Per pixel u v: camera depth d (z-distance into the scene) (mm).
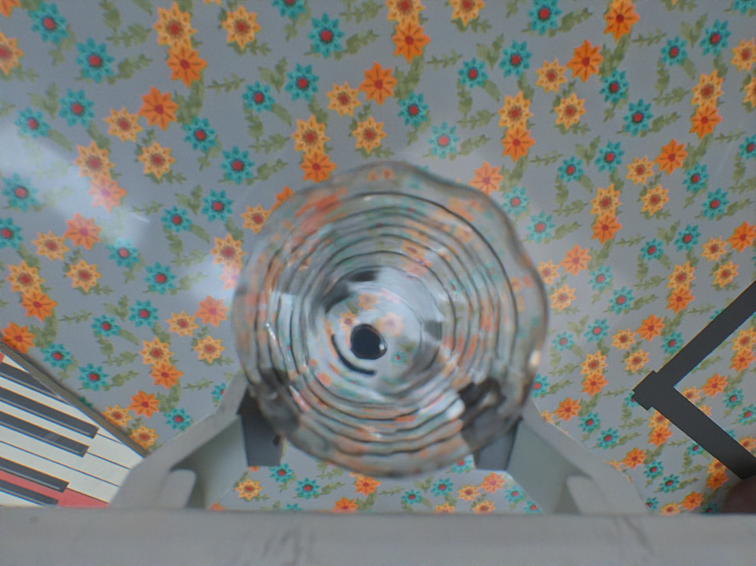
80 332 295
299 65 254
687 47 273
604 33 265
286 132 266
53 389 301
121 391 313
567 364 345
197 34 244
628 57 271
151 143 260
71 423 309
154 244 280
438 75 264
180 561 61
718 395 373
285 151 269
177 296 294
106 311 292
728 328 349
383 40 254
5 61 238
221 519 68
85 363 303
